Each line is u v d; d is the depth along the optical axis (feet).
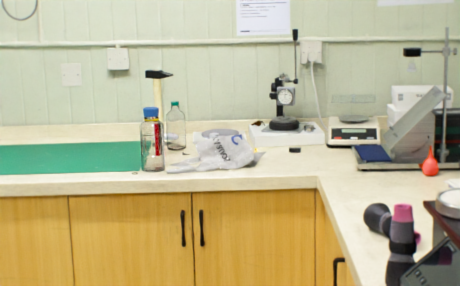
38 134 10.573
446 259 4.869
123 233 8.663
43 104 10.536
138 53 10.380
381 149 8.962
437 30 10.302
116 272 8.767
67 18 10.276
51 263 8.745
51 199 8.575
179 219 8.624
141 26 10.297
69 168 8.931
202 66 10.416
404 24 10.285
